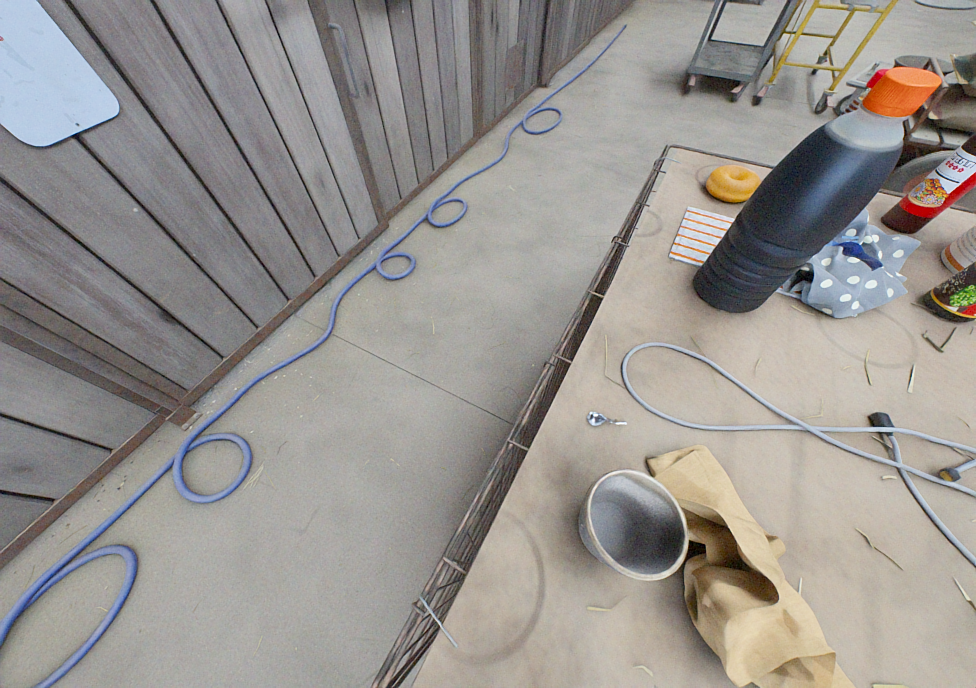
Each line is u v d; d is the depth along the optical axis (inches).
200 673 34.71
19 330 32.55
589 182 84.74
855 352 18.81
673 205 26.88
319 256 60.87
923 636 12.05
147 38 32.41
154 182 37.01
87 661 35.41
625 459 15.75
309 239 57.58
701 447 15.92
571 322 21.09
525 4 92.48
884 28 149.71
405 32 61.32
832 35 112.15
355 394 52.45
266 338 58.96
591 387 17.90
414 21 62.18
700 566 12.49
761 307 20.77
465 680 11.64
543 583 13.14
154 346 43.24
